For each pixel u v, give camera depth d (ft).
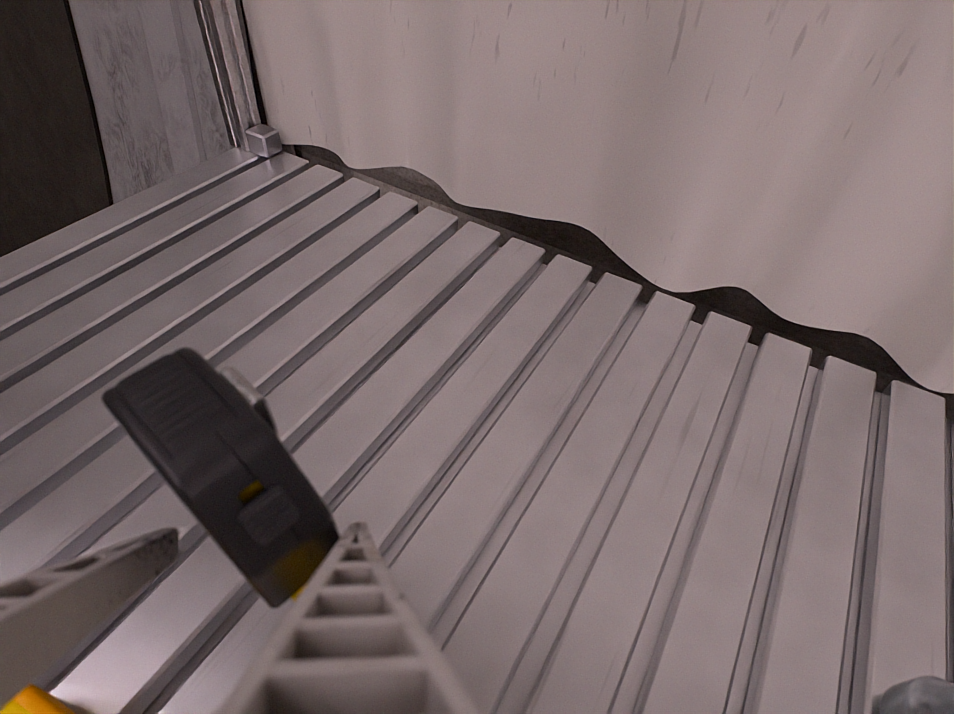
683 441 0.921
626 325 1.171
